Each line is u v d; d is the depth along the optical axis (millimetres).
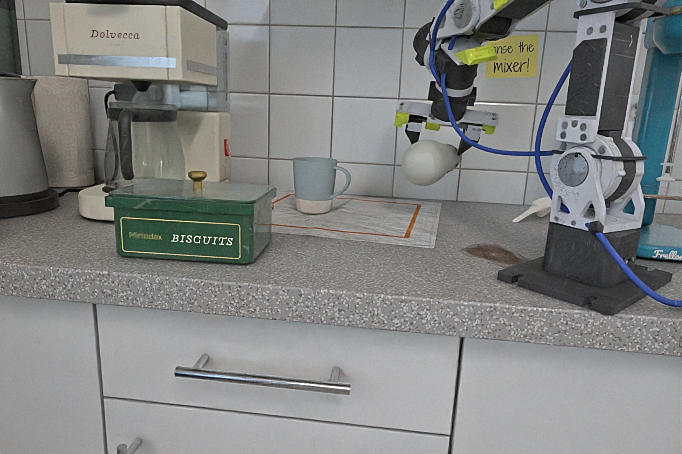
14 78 758
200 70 770
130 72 703
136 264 569
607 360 533
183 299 536
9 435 659
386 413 581
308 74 1043
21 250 603
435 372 562
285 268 576
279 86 1057
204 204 561
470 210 965
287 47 1036
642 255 668
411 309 506
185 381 606
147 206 567
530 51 979
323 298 515
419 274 574
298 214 862
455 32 680
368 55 1020
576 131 534
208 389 604
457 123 785
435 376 563
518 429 565
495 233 787
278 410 599
